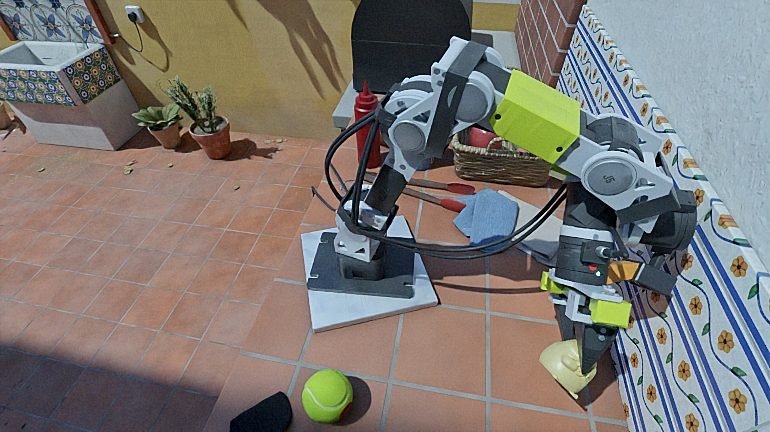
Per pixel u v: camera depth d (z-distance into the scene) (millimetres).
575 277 396
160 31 2177
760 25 361
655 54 555
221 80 2342
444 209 780
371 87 1339
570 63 921
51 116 2353
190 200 2117
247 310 1607
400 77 1291
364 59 1269
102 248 1867
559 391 517
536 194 810
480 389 521
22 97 2216
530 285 643
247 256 1820
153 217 2022
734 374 327
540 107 336
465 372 538
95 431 1268
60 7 2156
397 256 662
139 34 2164
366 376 536
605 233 387
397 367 545
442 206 787
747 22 378
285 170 2302
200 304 1630
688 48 475
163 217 2021
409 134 386
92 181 2254
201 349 1482
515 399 510
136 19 2108
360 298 611
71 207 2089
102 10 2146
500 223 717
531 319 597
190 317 1585
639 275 392
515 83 351
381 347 567
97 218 2022
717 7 427
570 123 335
